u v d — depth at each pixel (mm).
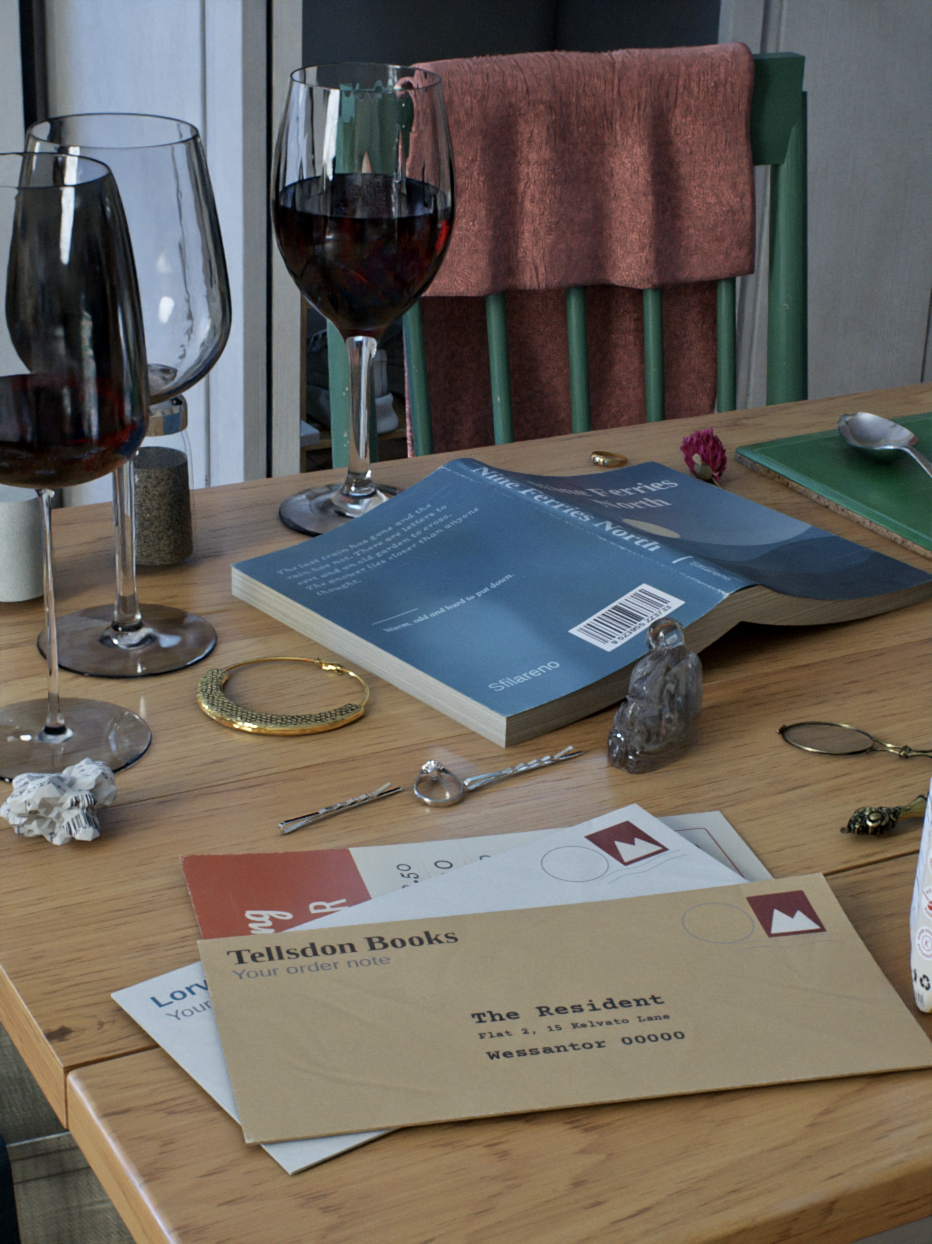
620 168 1597
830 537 1134
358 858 847
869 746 948
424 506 1104
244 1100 702
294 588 1042
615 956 780
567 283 1586
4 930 796
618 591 1014
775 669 1014
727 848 863
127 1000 750
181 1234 652
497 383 1589
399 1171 681
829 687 999
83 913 808
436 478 1123
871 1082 730
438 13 3404
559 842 850
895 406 1358
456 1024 741
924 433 1295
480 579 1041
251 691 976
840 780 919
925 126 2953
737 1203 672
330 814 876
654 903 810
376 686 985
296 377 2207
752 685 998
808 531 1141
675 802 898
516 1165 685
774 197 1676
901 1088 728
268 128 2120
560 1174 682
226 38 2071
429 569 1055
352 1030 736
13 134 2349
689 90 1599
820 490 1206
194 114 2151
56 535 1130
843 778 921
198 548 1120
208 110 2140
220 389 2217
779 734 955
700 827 878
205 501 1179
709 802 898
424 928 790
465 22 3429
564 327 1662
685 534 1113
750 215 1655
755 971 777
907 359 3086
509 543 1063
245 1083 710
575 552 1047
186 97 2156
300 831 867
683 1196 675
